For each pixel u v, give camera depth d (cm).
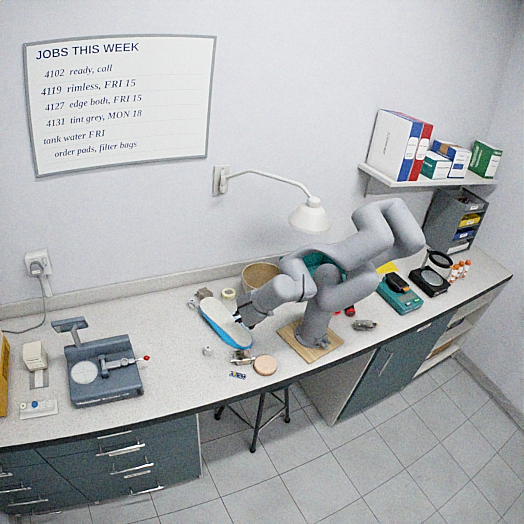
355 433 176.5
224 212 130.5
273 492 143.9
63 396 88.2
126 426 85.6
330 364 115.6
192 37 86.2
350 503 139.9
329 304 98.5
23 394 84.7
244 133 114.7
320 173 140.0
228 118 108.8
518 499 130.8
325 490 146.1
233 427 174.3
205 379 103.6
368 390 163.2
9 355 93.9
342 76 116.6
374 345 124.2
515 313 181.5
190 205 122.1
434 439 172.2
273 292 90.0
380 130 133.4
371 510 136.1
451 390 204.5
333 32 103.8
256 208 136.2
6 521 95.0
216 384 102.6
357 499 141.7
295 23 96.7
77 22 69.6
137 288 129.7
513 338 183.7
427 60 127.4
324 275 103.8
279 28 95.9
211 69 95.0
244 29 91.9
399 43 116.6
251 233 142.4
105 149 95.0
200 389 100.2
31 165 86.7
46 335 106.2
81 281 118.1
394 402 196.0
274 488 145.8
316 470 155.9
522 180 164.3
